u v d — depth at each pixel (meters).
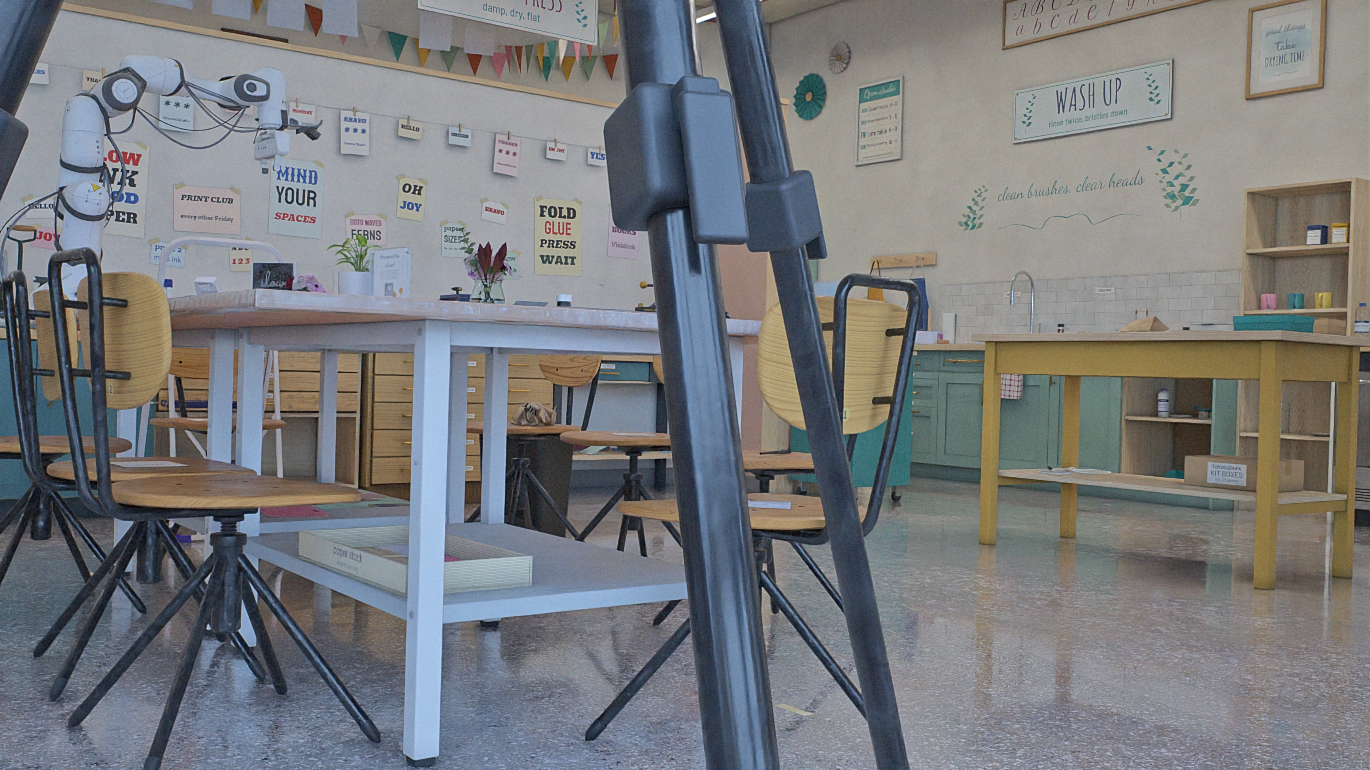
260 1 8.849
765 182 0.635
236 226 5.922
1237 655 3.112
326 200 6.180
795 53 10.510
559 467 4.838
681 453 0.343
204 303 1.935
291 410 5.546
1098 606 3.747
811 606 3.608
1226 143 7.395
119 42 5.602
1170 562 4.741
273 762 2.059
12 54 0.447
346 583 2.303
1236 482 4.519
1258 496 4.183
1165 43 7.731
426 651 2.054
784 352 1.936
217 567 2.147
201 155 5.823
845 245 9.980
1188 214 7.583
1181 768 2.172
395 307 1.859
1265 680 2.852
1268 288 7.086
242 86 3.843
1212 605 3.823
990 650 3.085
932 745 2.265
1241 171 7.317
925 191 9.304
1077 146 8.234
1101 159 8.085
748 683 0.328
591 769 2.071
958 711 2.504
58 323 2.064
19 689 2.462
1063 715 2.498
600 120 7.113
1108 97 8.028
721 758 0.325
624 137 0.359
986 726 2.401
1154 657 3.060
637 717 2.392
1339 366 4.426
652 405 7.372
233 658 2.771
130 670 2.637
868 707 0.737
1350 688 2.798
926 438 8.516
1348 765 2.218
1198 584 4.227
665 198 0.348
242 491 2.096
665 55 0.362
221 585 2.166
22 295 2.403
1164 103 7.706
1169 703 2.618
